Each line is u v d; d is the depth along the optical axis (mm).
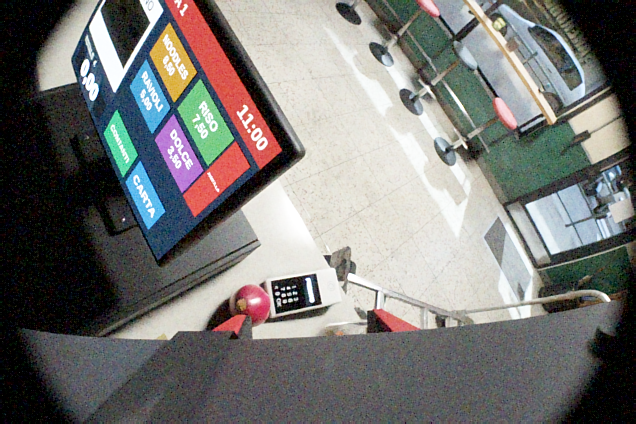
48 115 391
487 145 3198
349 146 2328
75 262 354
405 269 2151
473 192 3135
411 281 2139
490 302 2581
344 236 1965
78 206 379
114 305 362
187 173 279
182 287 418
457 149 3307
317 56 2562
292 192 1875
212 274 503
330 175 2104
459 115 3386
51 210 357
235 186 257
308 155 2064
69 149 395
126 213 401
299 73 2344
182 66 256
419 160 2786
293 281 586
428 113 3255
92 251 370
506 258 3016
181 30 251
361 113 2576
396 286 2044
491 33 2501
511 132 2999
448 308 2246
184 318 489
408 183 2557
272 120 228
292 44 2445
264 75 2131
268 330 556
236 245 482
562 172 2788
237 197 260
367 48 3100
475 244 2780
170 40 257
